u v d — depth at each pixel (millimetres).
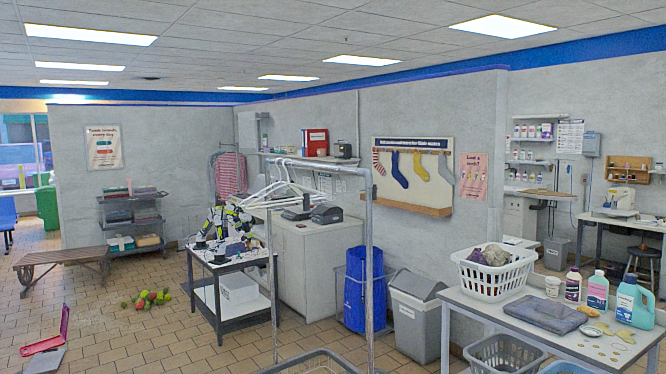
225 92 11315
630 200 4597
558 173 5293
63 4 3251
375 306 3535
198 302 4320
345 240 3972
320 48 5306
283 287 4116
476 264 2318
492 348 2852
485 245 2703
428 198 3297
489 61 6139
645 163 4618
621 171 4822
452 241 3159
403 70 7610
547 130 5394
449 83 3042
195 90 10629
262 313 4027
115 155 5806
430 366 3103
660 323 2056
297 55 5785
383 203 3544
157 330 3753
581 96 5120
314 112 4647
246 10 3526
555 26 4356
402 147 3490
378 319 3561
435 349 3155
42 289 4796
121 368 3164
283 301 4308
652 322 2007
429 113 3231
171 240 6370
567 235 5423
